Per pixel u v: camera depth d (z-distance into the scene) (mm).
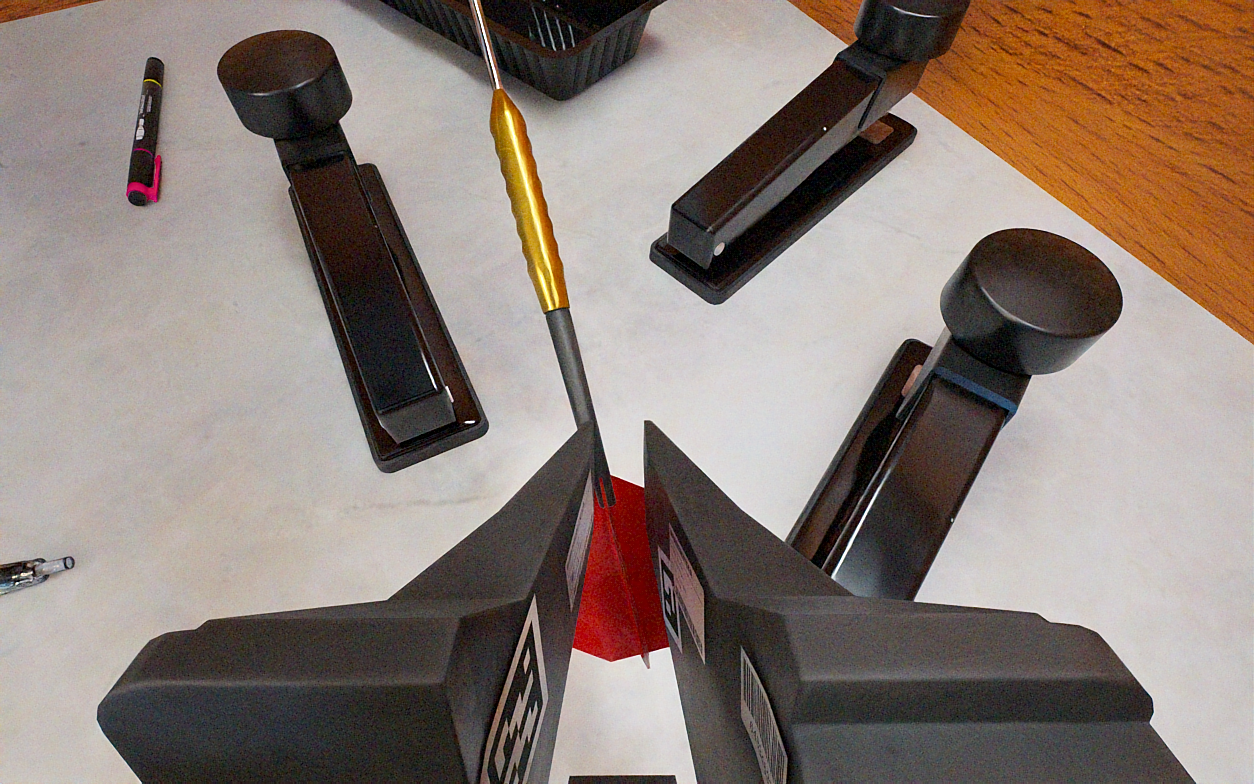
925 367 245
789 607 58
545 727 88
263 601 239
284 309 314
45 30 443
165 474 266
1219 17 271
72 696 221
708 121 399
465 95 410
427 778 53
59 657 228
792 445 278
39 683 223
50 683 223
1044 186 368
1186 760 216
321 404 286
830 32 456
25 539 251
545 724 88
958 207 360
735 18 464
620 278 328
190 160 373
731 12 469
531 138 388
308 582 243
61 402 284
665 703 223
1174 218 318
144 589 241
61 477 265
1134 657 233
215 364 296
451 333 308
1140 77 305
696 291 321
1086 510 264
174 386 290
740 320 315
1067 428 284
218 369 295
